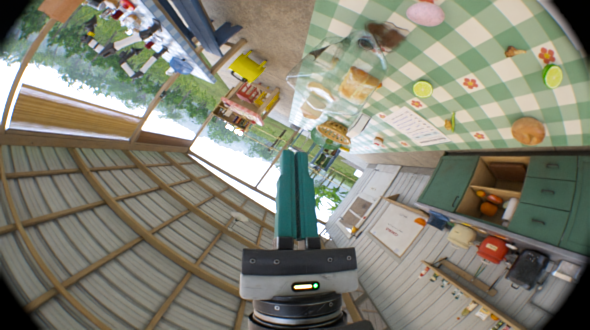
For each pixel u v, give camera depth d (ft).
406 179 10.119
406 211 8.373
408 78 1.433
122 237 3.916
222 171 15.744
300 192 0.497
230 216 11.071
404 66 1.311
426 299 3.767
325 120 4.242
